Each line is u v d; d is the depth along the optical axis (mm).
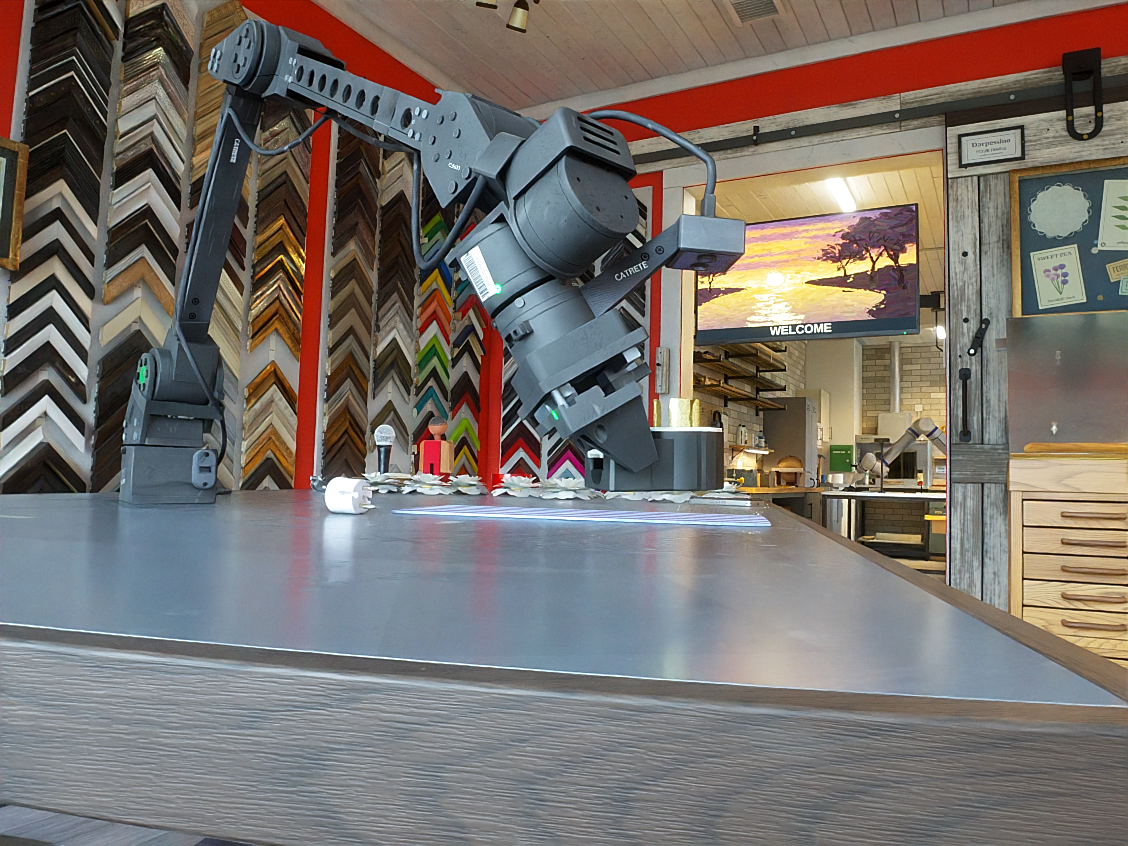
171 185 2439
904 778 155
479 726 172
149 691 188
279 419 2821
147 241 2371
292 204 2869
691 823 162
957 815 153
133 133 2322
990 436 2901
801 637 234
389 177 3329
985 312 2935
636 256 496
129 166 2317
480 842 171
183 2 2472
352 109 640
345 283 3110
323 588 306
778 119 3384
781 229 3167
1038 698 169
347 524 675
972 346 2913
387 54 3365
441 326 3633
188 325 921
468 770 172
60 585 289
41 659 195
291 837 179
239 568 358
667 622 254
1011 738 152
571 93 3851
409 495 1579
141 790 187
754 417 8271
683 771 163
